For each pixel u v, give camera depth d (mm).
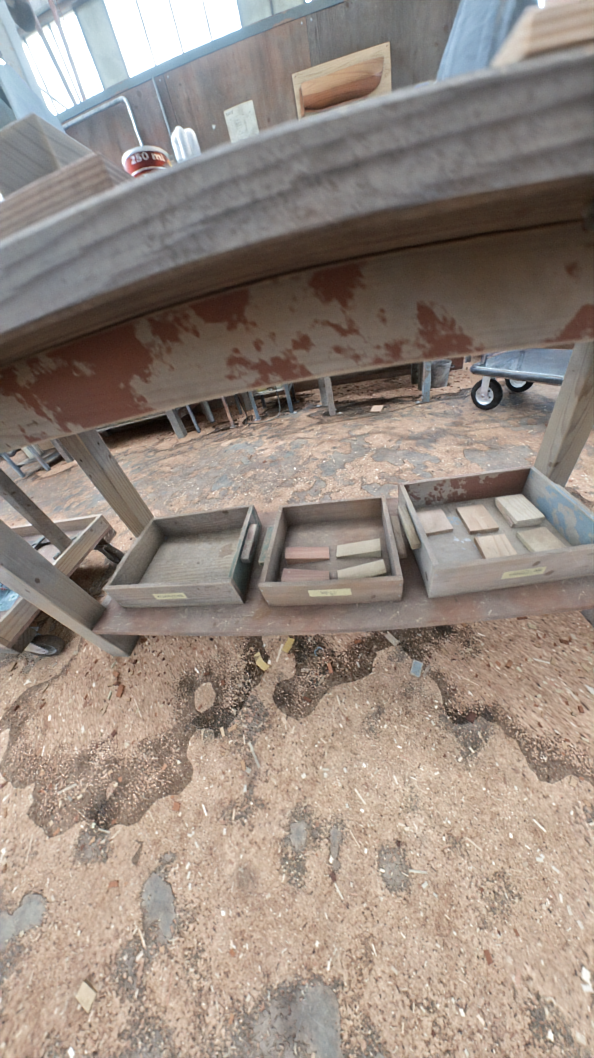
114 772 527
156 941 340
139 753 549
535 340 217
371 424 1753
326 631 539
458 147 94
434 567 490
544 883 323
